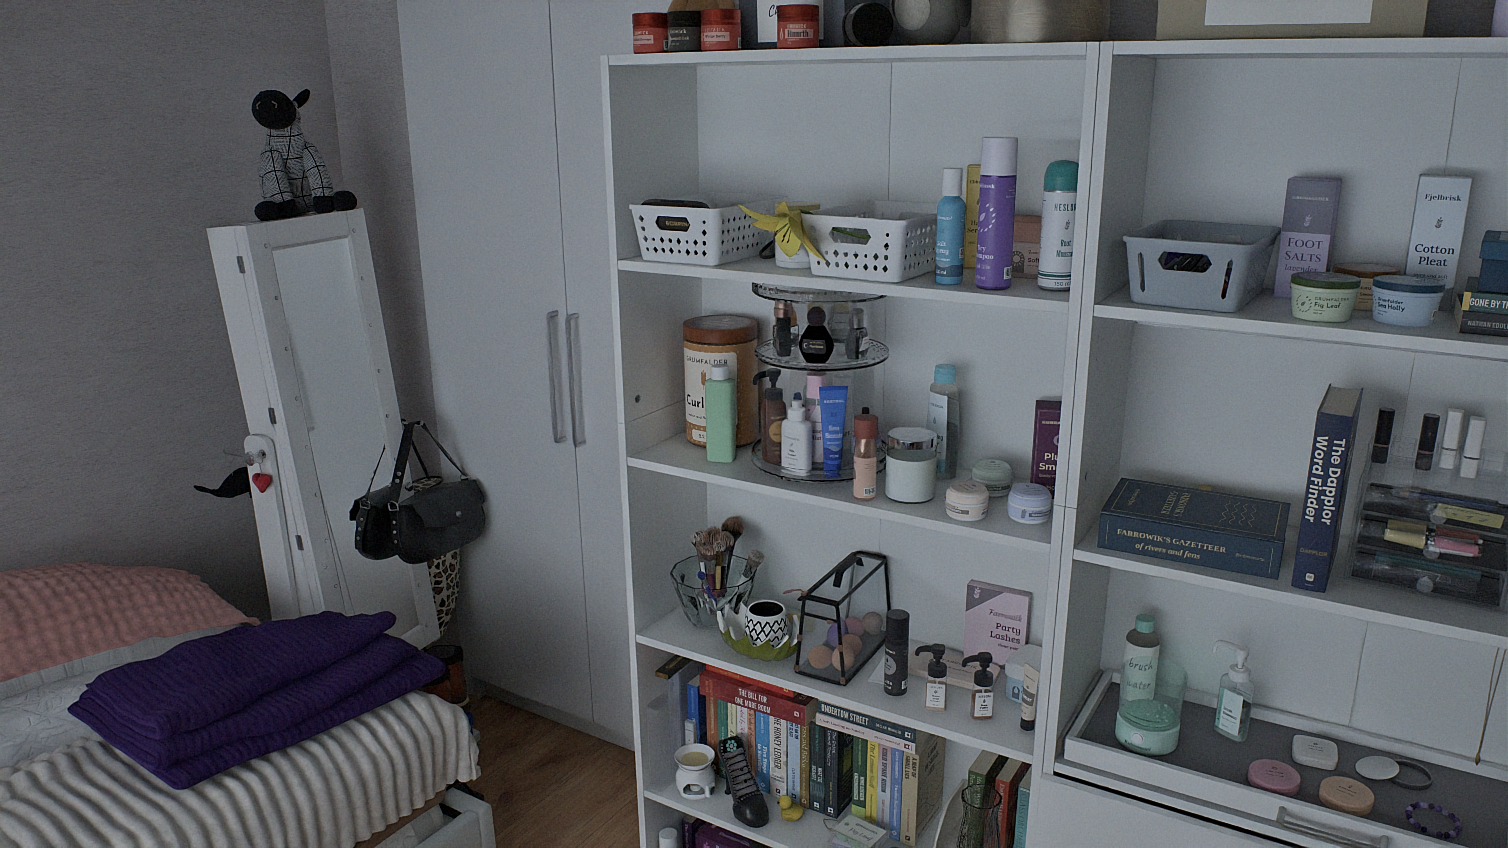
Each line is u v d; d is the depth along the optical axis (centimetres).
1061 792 161.4
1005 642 187.9
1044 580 183.5
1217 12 126.9
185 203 255.4
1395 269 137.1
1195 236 155.0
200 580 251.5
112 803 172.7
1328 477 134.2
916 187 177.4
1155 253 138.3
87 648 208.5
